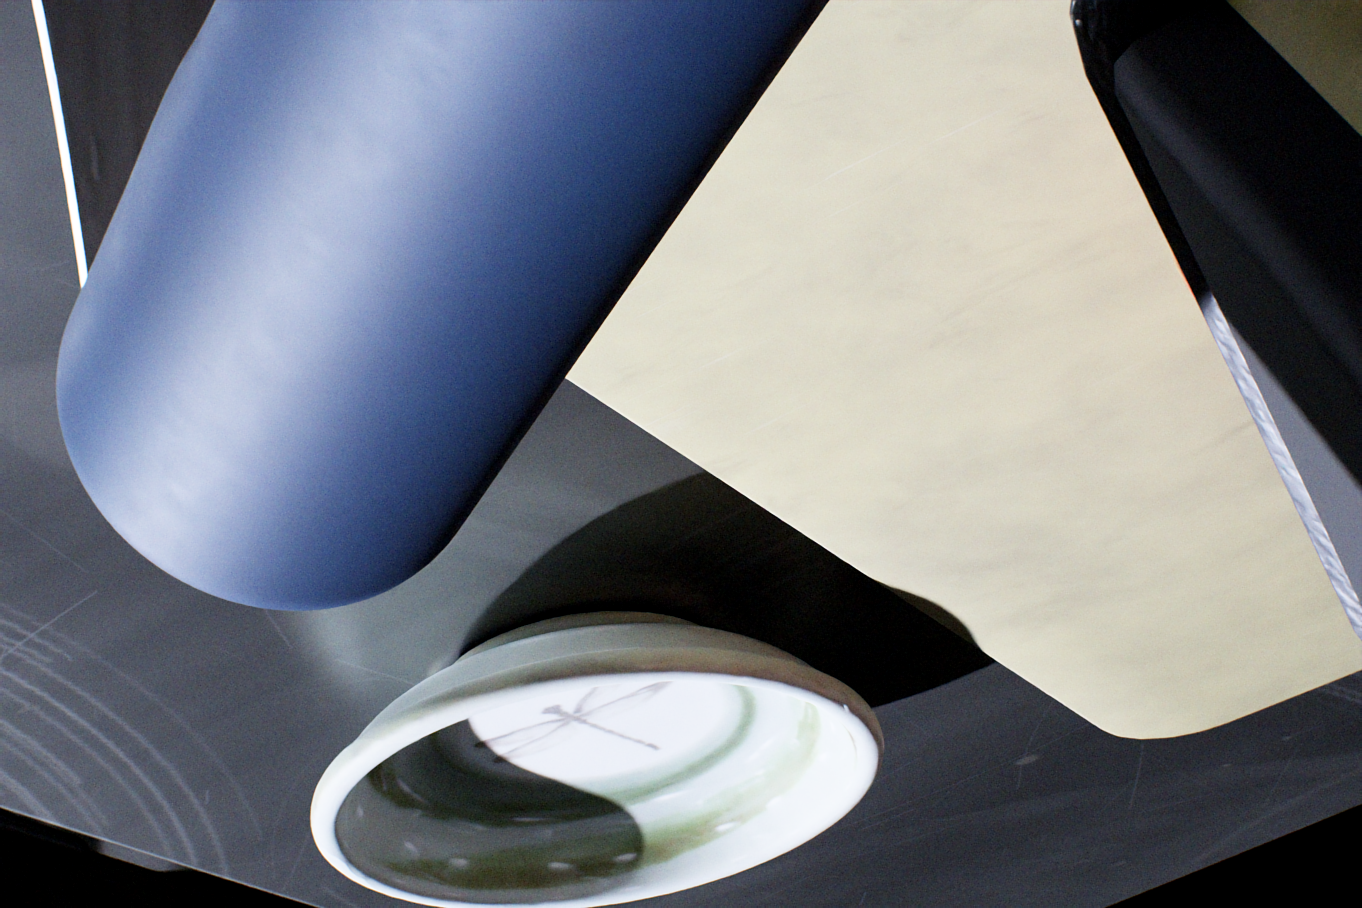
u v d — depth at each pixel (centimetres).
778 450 41.5
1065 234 37.8
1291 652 50.5
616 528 45.7
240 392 16.1
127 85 19.8
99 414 17.1
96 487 17.5
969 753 55.6
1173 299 39.6
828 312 38.5
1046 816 59.1
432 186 14.4
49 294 37.7
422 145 14.2
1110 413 42.1
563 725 49.4
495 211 14.5
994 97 35.0
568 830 52.3
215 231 15.5
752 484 42.2
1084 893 63.4
